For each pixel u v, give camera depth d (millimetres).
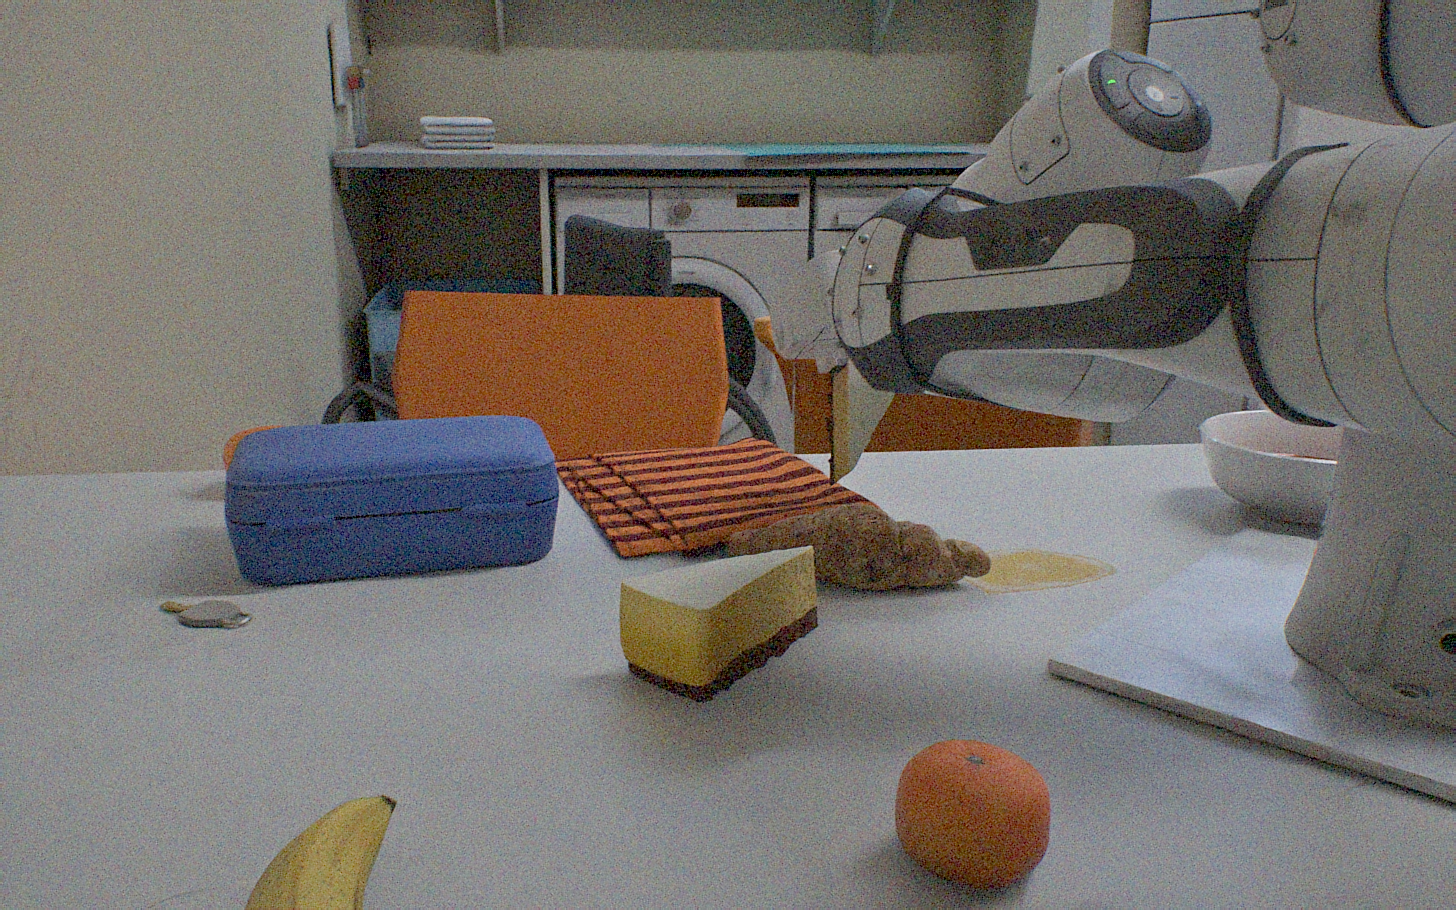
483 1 3328
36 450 1208
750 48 3436
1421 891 503
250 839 535
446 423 907
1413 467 635
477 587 805
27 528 911
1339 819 554
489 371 1528
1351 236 409
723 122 3479
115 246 1435
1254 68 2353
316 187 2602
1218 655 694
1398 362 398
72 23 1323
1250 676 669
